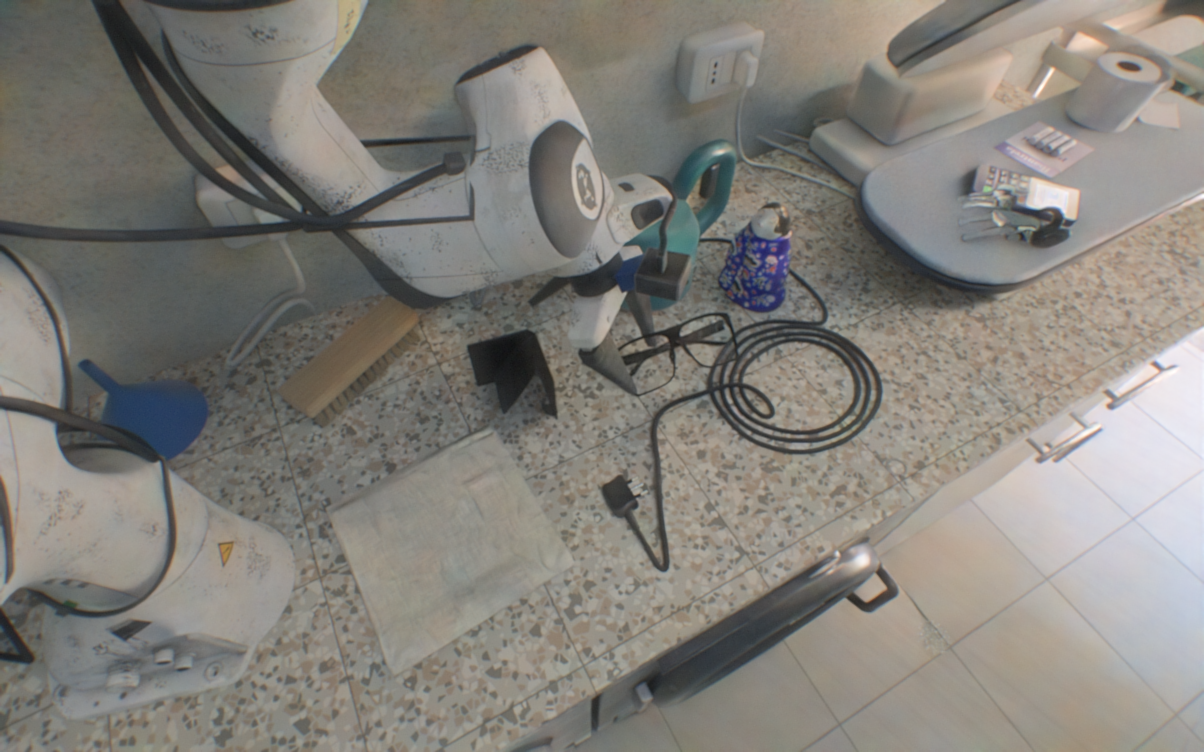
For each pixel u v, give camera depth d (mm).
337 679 564
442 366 771
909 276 859
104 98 570
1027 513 1594
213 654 562
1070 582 1491
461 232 409
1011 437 709
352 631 588
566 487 674
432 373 765
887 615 1447
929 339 794
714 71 842
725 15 833
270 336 800
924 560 1523
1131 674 1372
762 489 672
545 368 681
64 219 629
